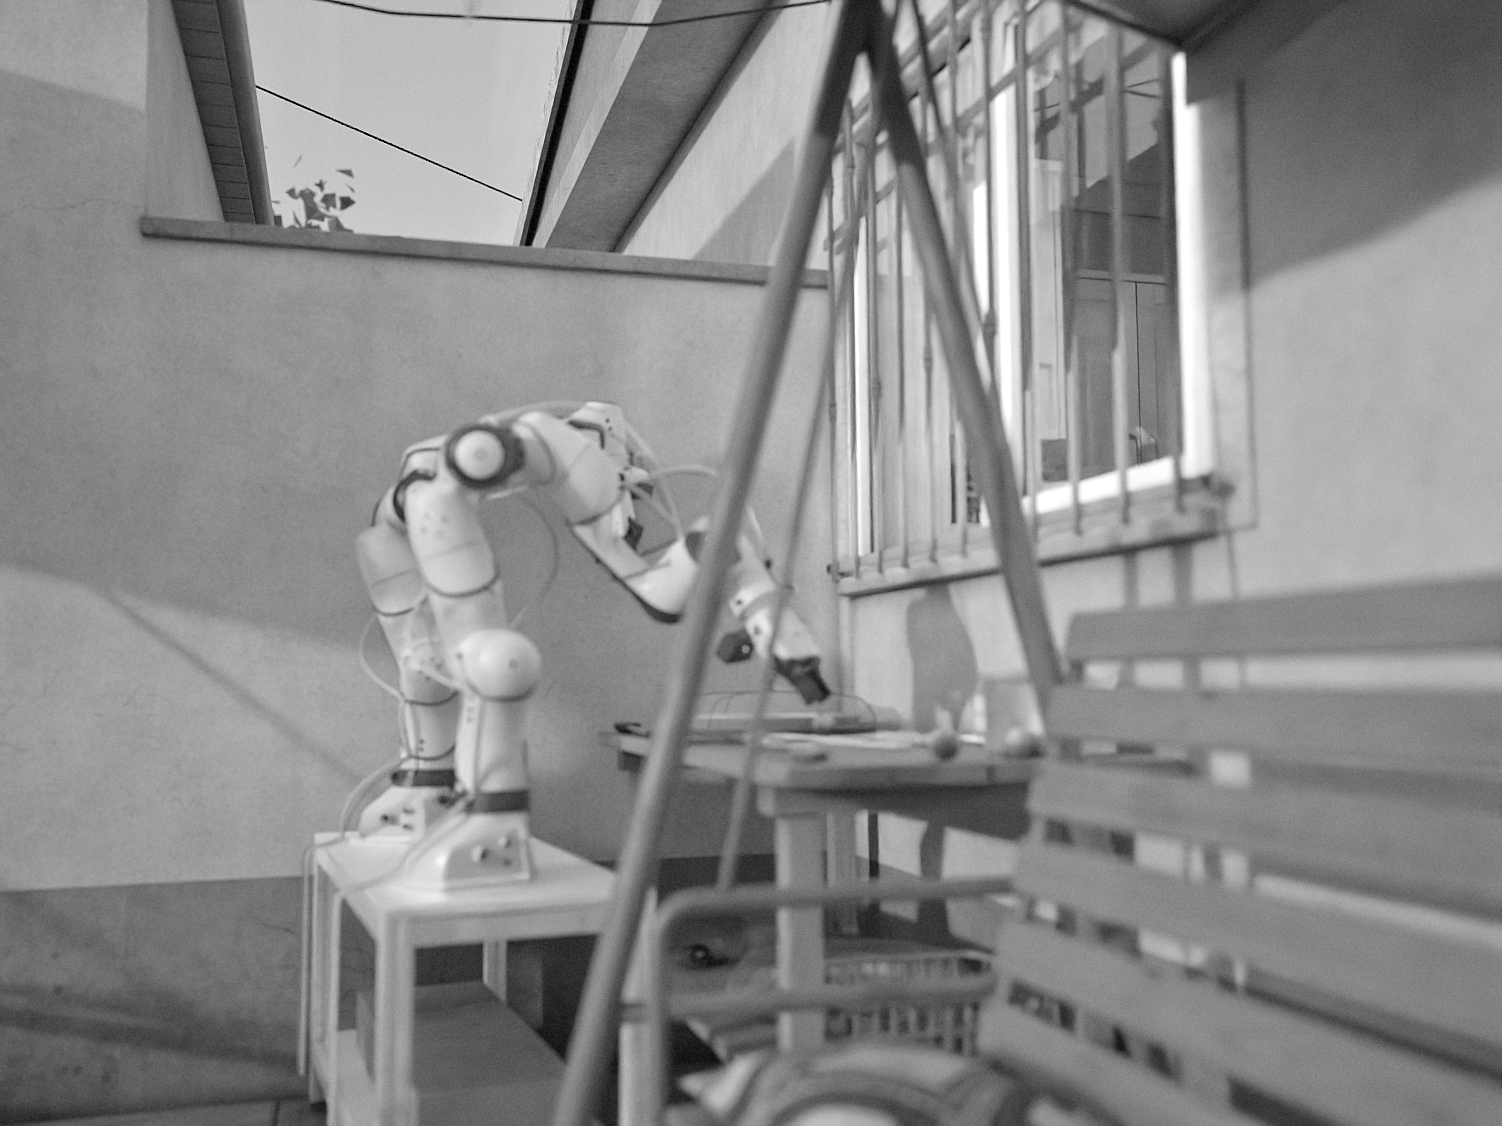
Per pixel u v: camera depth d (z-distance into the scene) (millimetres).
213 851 2936
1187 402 2029
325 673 3025
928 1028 2097
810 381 3389
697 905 1463
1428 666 1553
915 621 2916
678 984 2638
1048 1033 1403
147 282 2991
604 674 3192
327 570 3044
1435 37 1561
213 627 2971
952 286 1747
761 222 4031
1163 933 1271
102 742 2895
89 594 2911
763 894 1485
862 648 3207
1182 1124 1175
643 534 3244
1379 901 1621
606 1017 1557
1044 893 1485
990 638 2580
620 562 2320
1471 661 1495
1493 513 1470
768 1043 2207
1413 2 1594
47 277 2938
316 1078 2837
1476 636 1022
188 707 2945
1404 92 1604
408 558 2772
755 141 4101
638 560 2355
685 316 3315
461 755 2190
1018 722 1984
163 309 2995
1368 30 1662
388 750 3048
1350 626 1152
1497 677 1462
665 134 4914
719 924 3219
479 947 3068
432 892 2069
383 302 3123
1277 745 1196
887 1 3121
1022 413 2565
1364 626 1136
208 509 2987
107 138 2993
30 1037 2817
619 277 3278
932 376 2746
